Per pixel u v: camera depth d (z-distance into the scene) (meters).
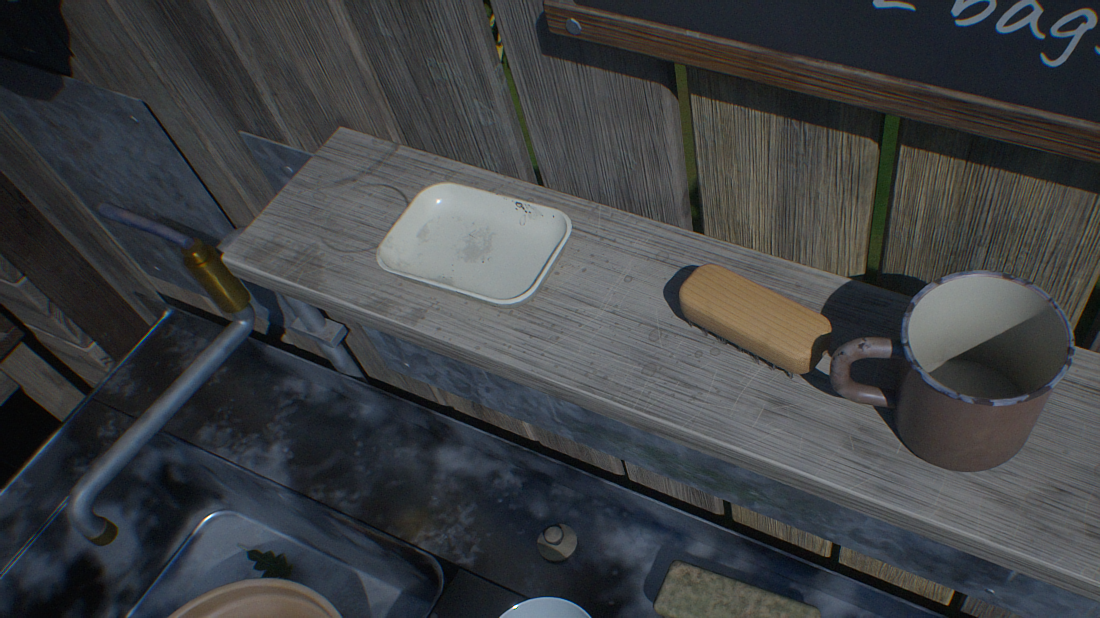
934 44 0.418
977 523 0.492
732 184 0.585
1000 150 0.471
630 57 0.532
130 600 1.253
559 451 1.095
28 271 1.263
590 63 0.551
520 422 1.083
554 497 1.064
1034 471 0.504
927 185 0.512
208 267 0.874
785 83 0.470
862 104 0.459
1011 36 0.398
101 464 0.857
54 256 1.289
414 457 1.110
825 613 0.962
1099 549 0.478
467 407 1.121
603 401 0.558
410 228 0.633
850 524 0.883
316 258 0.639
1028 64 0.405
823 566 1.025
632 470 1.041
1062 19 0.382
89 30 0.792
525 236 0.627
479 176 0.665
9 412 1.958
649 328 0.580
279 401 1.173
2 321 1.375
